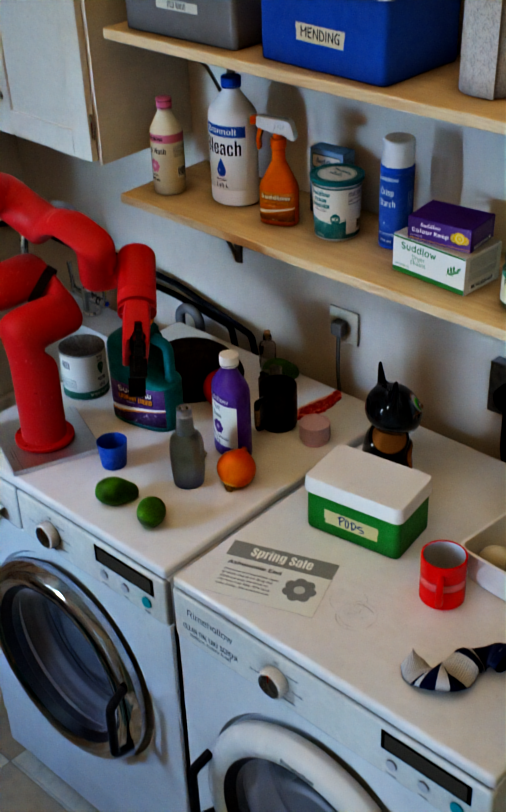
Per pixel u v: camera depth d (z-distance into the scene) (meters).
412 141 2.162
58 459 2.404
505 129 1.814
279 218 2.372
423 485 2.109
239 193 2.459
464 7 1.884
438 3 1.992
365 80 1.996
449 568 1.952
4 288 2.314
